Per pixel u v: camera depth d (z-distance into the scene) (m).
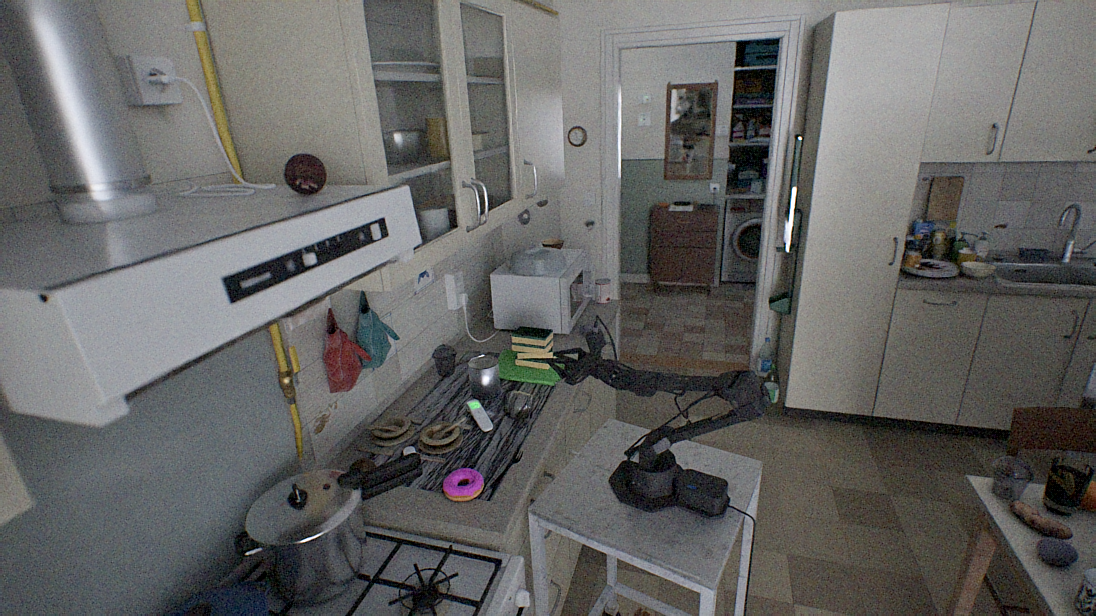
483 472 1.476
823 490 2.653
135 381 0.535
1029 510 1.400
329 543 1.104
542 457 1.534
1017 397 2.799
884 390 2.978
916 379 2.910
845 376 3.012
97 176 0.770
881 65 2.470
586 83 3.408
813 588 2.138
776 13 2.998
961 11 2.509
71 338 0.490
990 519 1.445
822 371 3.039
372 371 1.738
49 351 0.506
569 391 1.865
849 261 2.799
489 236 2.575
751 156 5.618
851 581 2.161
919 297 2.765
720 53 4.759
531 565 1.564
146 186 0.833
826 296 2.892
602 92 3.376
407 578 1.173
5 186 0.818
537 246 3.312
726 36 3.092
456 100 1.459
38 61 0.709
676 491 1.360
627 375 1.354
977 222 3.068
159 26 1.025
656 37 3.190
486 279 2.573
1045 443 1.774
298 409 1.430
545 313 2.277
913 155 2.557
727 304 5.010
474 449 1.576
